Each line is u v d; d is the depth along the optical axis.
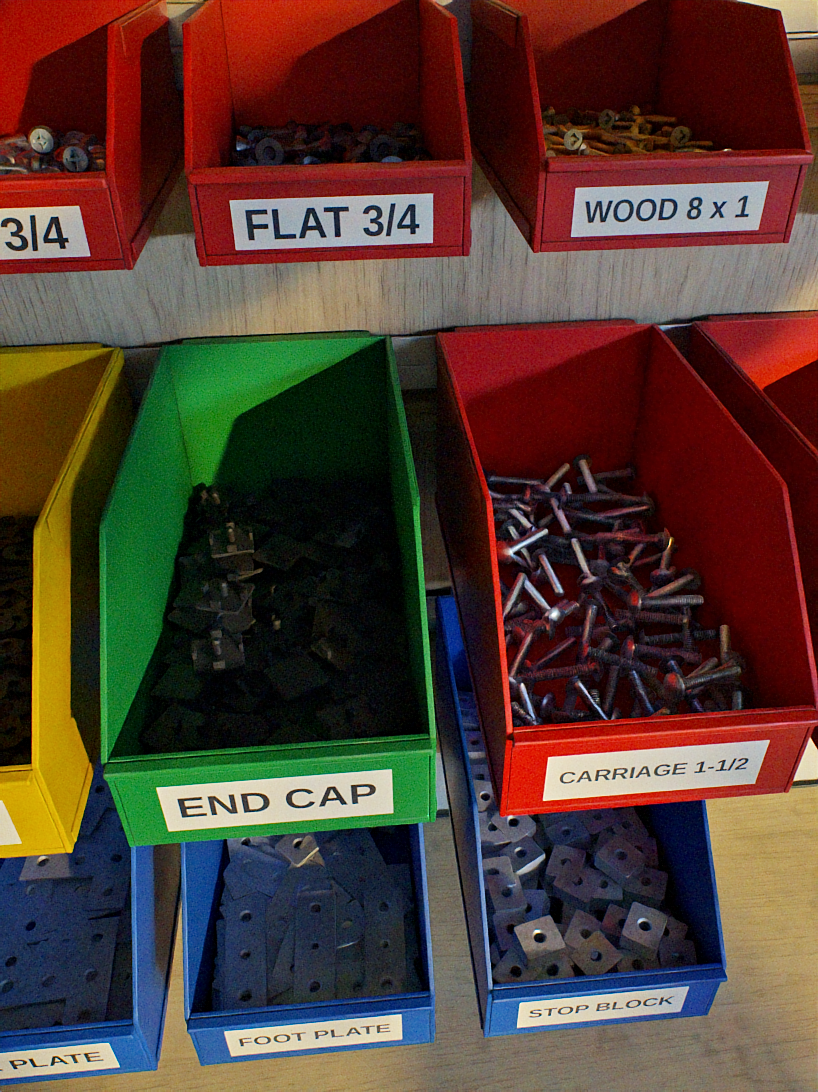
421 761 0.377
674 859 0.571
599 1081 0.656
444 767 0.682
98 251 0.328
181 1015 0.699
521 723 0.436
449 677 0.597
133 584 0.419
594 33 0.455
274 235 0.330
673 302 0.561
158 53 0.410
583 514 0.553
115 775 0.355
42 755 0.363
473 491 0.417
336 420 0.571
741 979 0.718
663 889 0.567
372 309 0.546
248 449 0.578
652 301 0.560
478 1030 0.687
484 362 0.556
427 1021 0.509
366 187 0.323
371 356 0.546
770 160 0.323
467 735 0.677
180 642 0.463
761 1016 0.693
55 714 0.382
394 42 0.449
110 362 0.513
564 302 0.555
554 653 0.475
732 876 0.796
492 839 0.603
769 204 0.340
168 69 0.433
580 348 0.556
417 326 0.555
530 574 0.532
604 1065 0.665
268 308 0.540
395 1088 0.653
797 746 0.395
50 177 0.308
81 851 0.613
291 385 0.553
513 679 0.430
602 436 0.596
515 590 0.487
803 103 0.487
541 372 0.564
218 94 0.402
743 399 0.490
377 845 0.632
